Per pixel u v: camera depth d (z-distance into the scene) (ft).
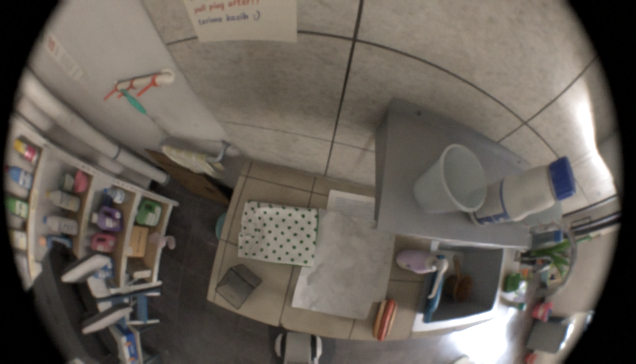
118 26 0.305
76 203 1.294
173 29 0.414
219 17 0.393
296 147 1.244
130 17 0.294
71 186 1.300
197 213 4.245
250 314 1.269
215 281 1.351
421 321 1.224
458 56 0.349
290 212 1.501
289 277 1.399
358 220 1.561
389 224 0.535
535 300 2.725
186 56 0.564
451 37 0.307
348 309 1.303
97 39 0.300
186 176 3.194
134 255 2.972
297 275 1.406
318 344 1.817
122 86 0.697
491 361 2.150
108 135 2.385
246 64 0.608
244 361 2.953
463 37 0.286
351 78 0.589
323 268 1.427
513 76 0.281
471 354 2.602
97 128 2.003
